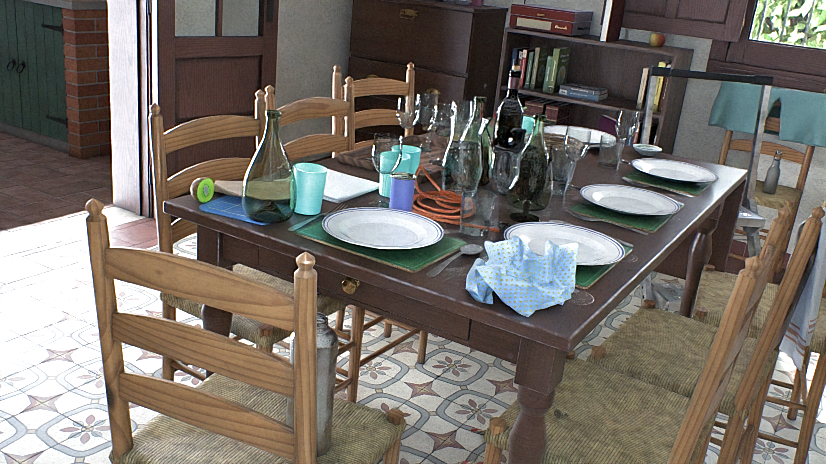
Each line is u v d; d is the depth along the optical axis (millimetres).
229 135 2171
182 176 2041
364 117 3005
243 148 4036
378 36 4504
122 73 3683
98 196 4052
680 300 2937
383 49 4507
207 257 1792
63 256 3293
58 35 4495
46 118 4732
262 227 1639
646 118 3115
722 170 2558
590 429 1636
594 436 1610
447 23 4258
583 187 2078
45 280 3060
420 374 2658
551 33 4092
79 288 3023
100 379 2438
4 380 2382
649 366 1918
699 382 1362
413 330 2629
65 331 2699
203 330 1224
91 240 1239
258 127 2247
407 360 2740
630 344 2022
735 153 4031
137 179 3783
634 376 1897
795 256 1647
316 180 1710
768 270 1452
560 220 1883
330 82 4774
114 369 1339
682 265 2788
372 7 4480
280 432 1237
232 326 1931
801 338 1773
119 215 3818
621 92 4243
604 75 4270
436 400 2513
